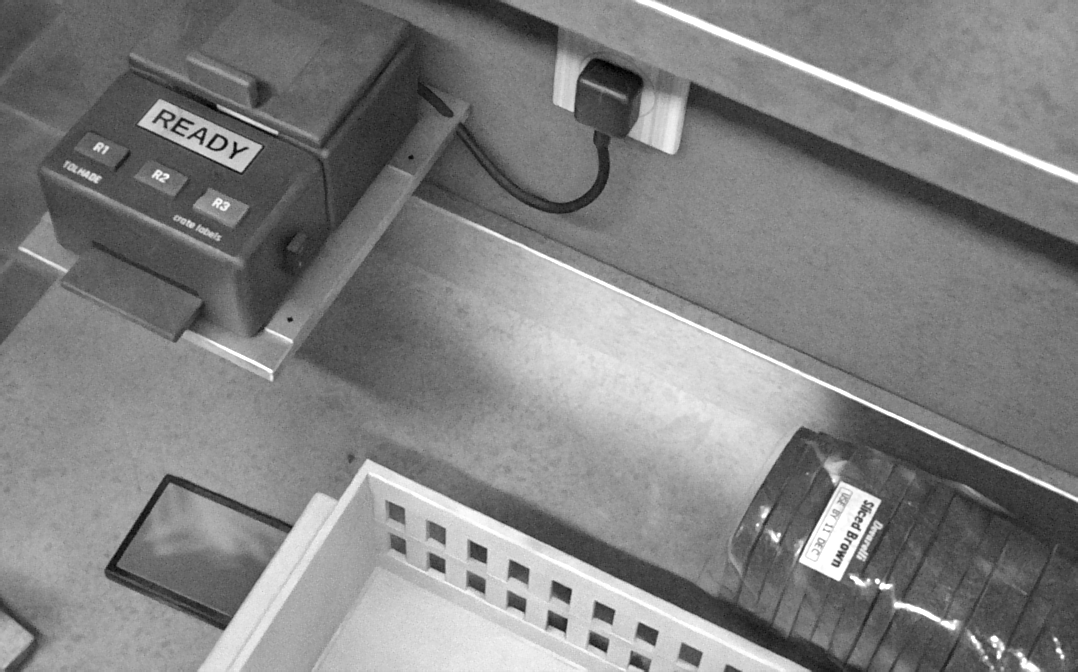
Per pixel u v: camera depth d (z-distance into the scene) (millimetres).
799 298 1134
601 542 1172
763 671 987
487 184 1207
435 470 1196
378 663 1103
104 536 1159
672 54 606
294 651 1046
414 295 1275
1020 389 1094
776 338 1178
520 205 1207
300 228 1022
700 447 1215
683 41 599
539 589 1054
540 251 1202
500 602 1096
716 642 988
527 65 1091
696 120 1053
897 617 1042
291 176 1003
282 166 1007
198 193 993
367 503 1060
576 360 1250
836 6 596
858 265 1080
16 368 1227
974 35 591
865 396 1149
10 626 1102
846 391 1151
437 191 1227
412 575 1126
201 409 1215
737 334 1172
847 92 579
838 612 1064
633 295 1186
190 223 982
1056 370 1064
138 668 1109
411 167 1107
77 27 1312
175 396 1220
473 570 1077
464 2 1075
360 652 1107
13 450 1191
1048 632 1028
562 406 1229
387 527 1089
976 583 1041
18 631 1100
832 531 1054
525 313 1264
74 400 1214
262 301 1017
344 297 1271
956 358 1102
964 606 1034
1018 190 575
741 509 1190
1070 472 1132
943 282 1054
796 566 1061
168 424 1207
